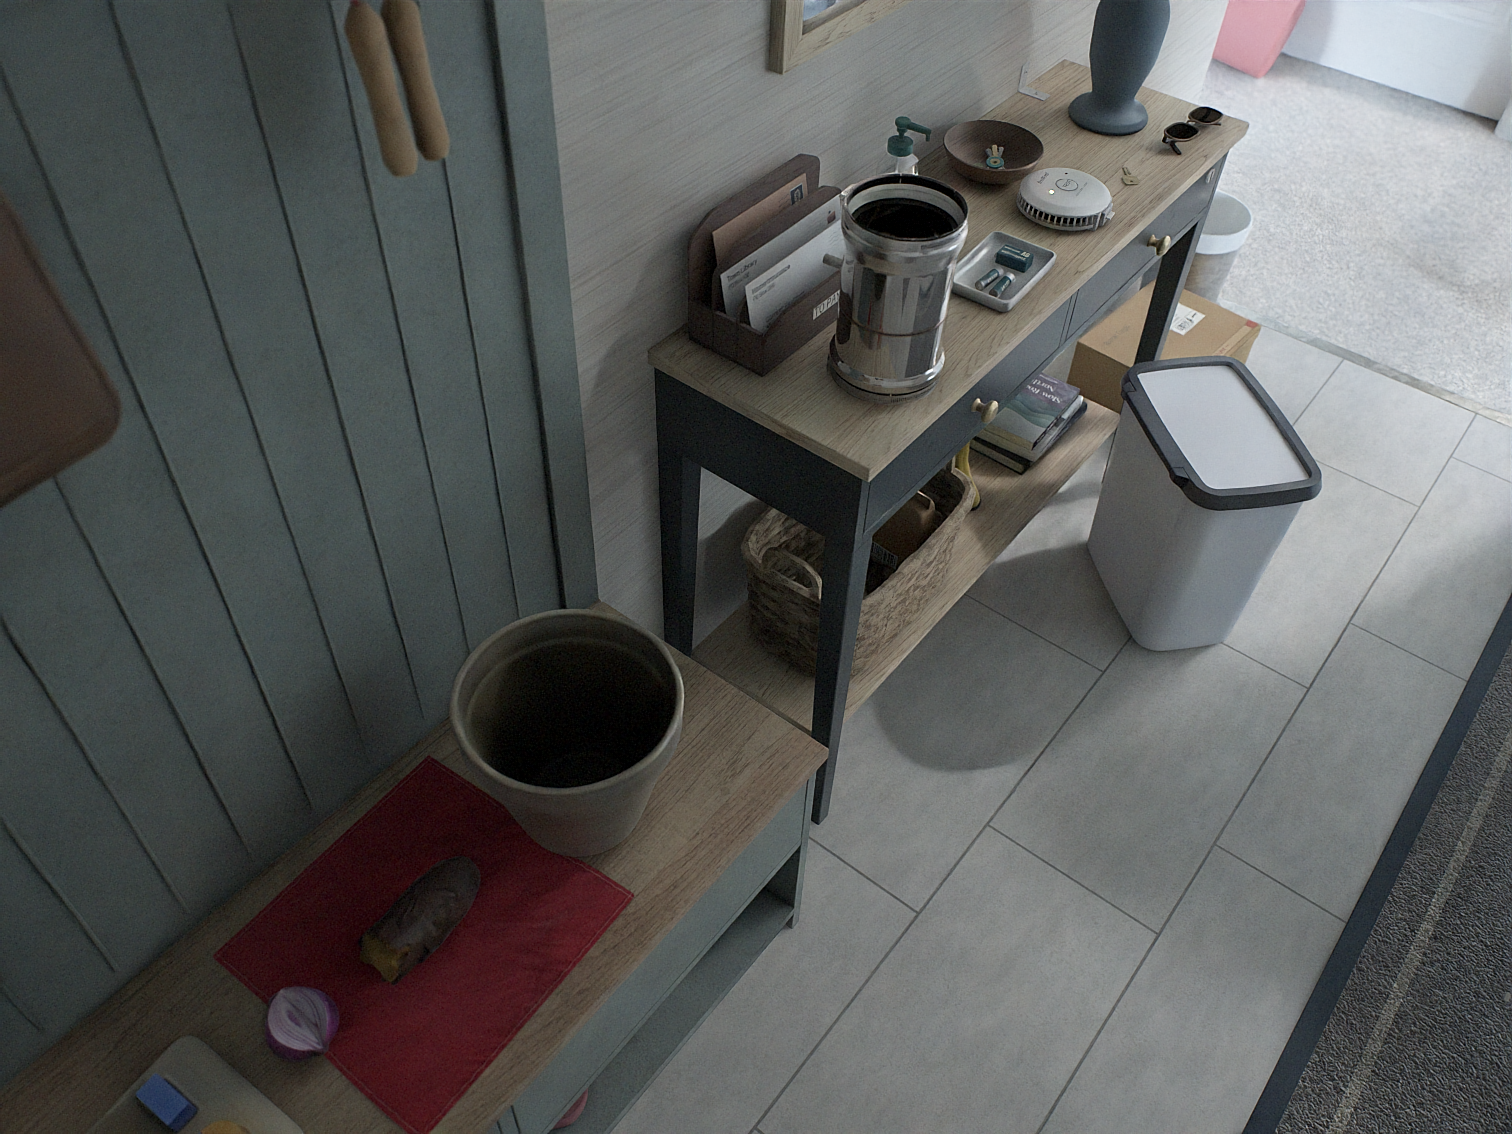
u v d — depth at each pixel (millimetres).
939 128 1911
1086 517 2532
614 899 1408
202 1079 1240
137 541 1063
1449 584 2436
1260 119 3715
